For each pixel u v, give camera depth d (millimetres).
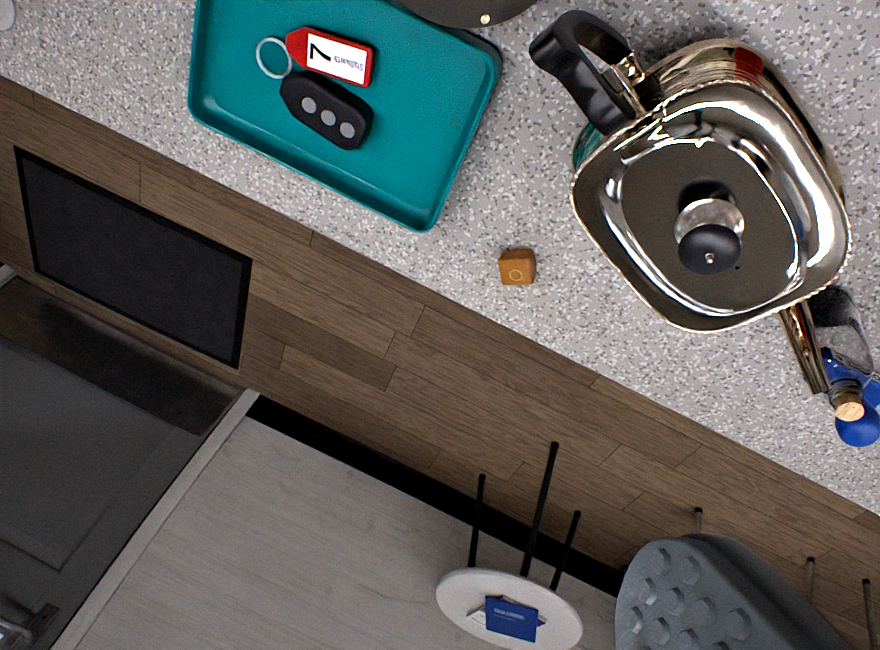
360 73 390
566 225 432
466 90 388
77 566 1710
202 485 2001
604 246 326
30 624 1569
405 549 2100
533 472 2106
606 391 1765
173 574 1794
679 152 271
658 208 292
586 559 2324
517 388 1866
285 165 445
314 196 482
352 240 499
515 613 1692
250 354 2153
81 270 2127
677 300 330
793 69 328
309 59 394
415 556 2097
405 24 373
